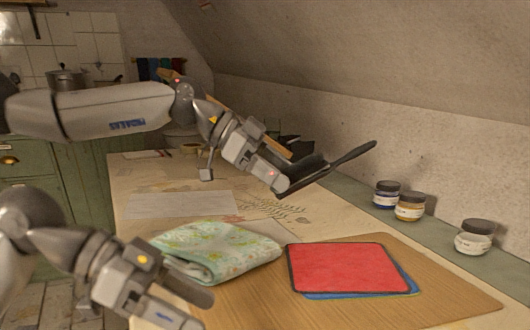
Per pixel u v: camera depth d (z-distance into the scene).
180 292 0.500
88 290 0.474
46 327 2.030
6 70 2.187
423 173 0.979
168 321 0.432
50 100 0.600
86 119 0.618
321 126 1.400
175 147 2.429
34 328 2.022
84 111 0.612
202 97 0.645
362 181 1.231
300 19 1.099
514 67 0.641
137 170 1.295
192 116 0.651
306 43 1.178
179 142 2.402
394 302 0.606
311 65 1.264
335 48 1.061
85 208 2.225
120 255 0.429
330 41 1.055
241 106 2.167
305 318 0.569
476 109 0.789
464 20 0.652
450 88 0.806
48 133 0.620
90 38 2.239
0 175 1.992
